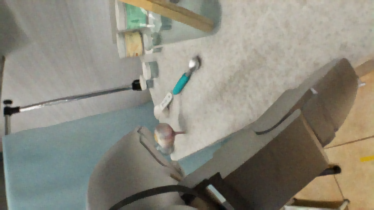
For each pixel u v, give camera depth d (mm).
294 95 64
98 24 587
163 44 405
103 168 73
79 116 1210
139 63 907
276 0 128
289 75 136
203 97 284
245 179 54
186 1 263
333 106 60
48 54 610
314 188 971
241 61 186
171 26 339
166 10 195
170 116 472
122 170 65
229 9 182
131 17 461
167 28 361
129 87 832
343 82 62
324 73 61
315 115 58
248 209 62
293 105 59
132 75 988
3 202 1312
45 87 776
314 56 112
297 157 54
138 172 63
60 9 473
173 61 370
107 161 77
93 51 701
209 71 251
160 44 425
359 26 82
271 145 53
